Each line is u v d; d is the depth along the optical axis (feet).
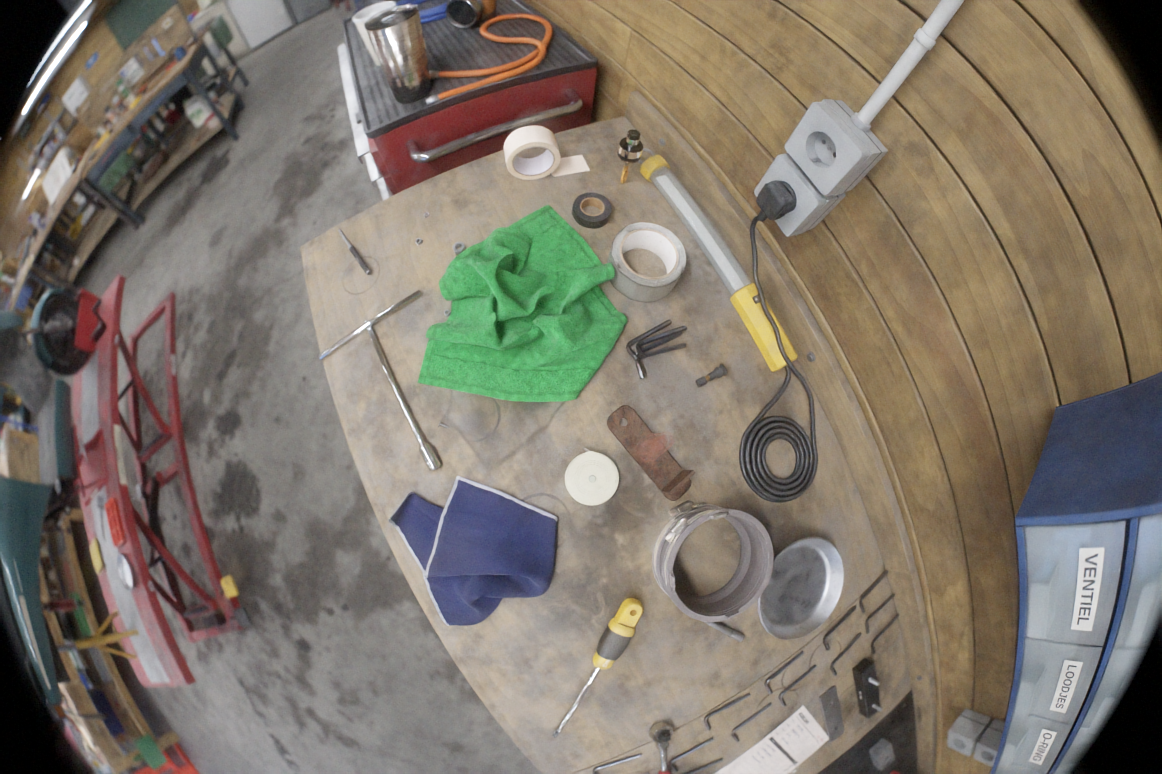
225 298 4.501
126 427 3.351
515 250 1.660
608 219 1.789
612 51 1.805
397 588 3.865
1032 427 0.631
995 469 0.818
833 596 1.376
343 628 3.648
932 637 1.213
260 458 4.040
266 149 5.263
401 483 1.471
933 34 0.387
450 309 1.654
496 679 1.301
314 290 1.634
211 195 4.968
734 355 1.696
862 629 1.414
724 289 1.771
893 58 0.591
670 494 1.410
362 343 1.592
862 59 0.691
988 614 0.825
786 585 1.433
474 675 1.298
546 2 1.983
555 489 1.513
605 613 1.405
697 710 1.303
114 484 2.172
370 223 1.736
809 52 0.848
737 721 1.287
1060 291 0.428
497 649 1.338
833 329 1.493
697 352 1.686
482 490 1.483
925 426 1.143
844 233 1.200
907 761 1.098
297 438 4.159
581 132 1.955
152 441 3.613
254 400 4.206
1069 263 0.367
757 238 1.631
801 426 1.642
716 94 1.384
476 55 1.836
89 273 4.316
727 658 1.375
